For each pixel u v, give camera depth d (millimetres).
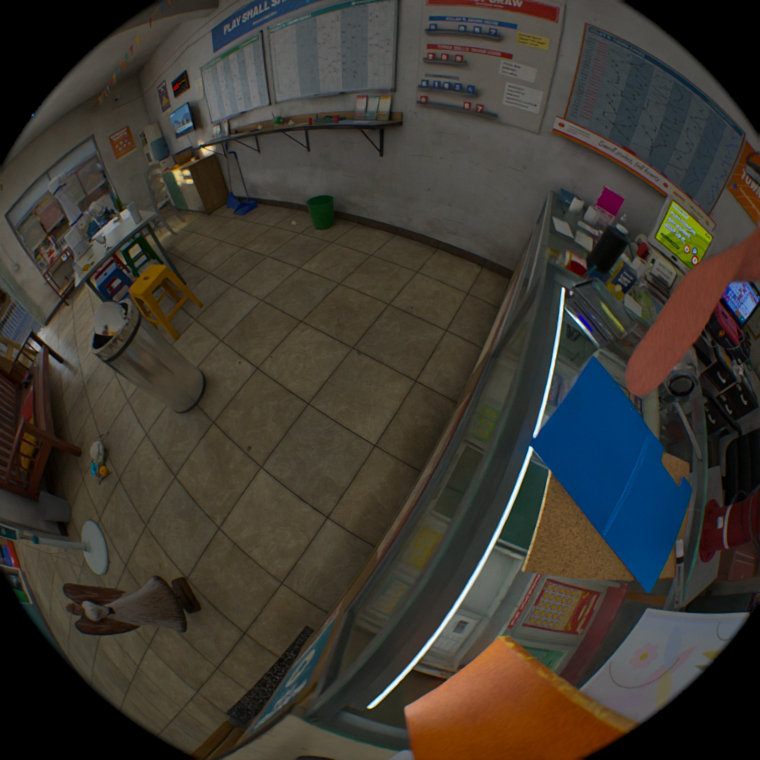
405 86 934
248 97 1219
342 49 749
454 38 533
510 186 1226
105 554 606
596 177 854
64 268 1647
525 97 705
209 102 1285
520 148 990
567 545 201
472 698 84
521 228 1415
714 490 284
